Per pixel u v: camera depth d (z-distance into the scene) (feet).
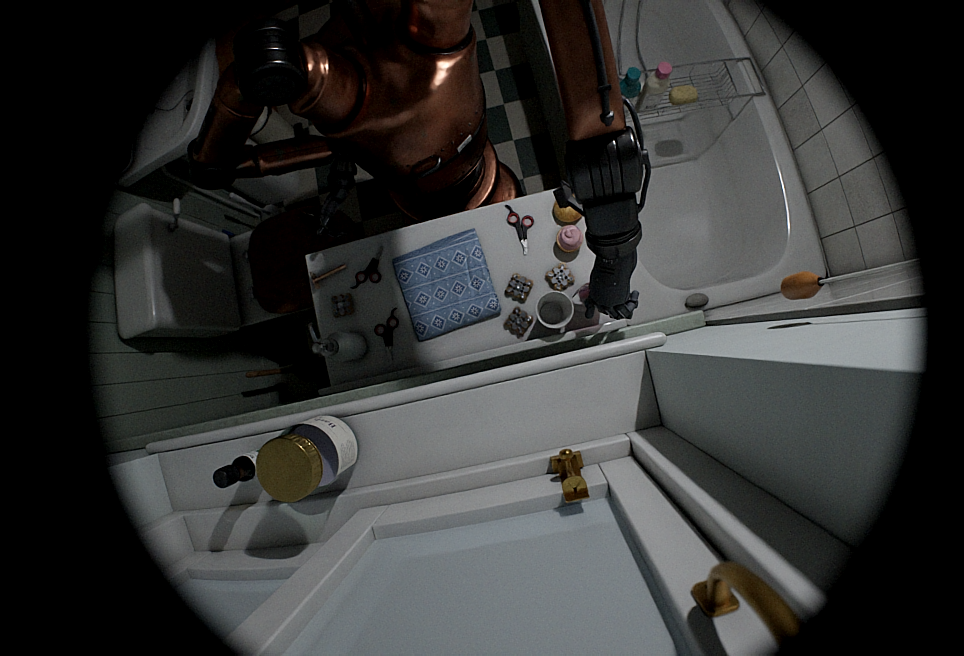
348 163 2.699
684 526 0.786
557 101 4.209
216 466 1.503
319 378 5.705
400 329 2.950
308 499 1.413
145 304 3.087
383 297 2.966
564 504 1.151
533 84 5.586
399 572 0.955
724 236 4.687
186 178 4.440
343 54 2.155
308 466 1.140
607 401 1.397
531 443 1.413
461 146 2.689
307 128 5.831
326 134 2.308
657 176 4.927
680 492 0.866
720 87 4.032
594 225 1.318
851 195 2.917
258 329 5.438
